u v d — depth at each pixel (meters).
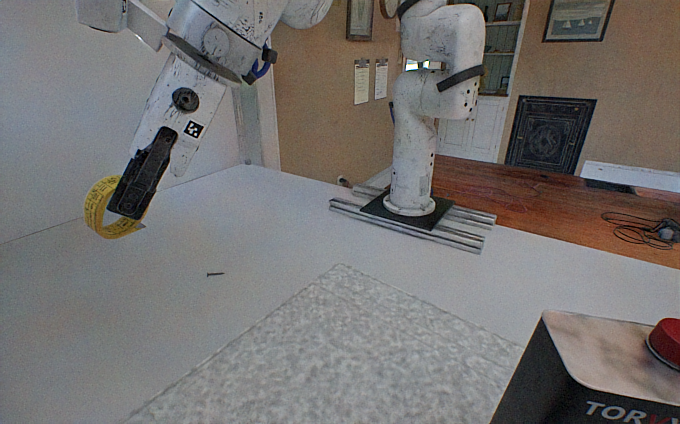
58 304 0.554
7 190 0.719
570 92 3.360
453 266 0.645
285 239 0.741
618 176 3.364
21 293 0.580
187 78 0.265
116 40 0.822
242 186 1.034
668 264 2.102
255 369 0.434
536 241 0.727
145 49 0.881
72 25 0.745
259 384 0.414
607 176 3.414
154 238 0.749
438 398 0.396
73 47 0.755
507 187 3.293
